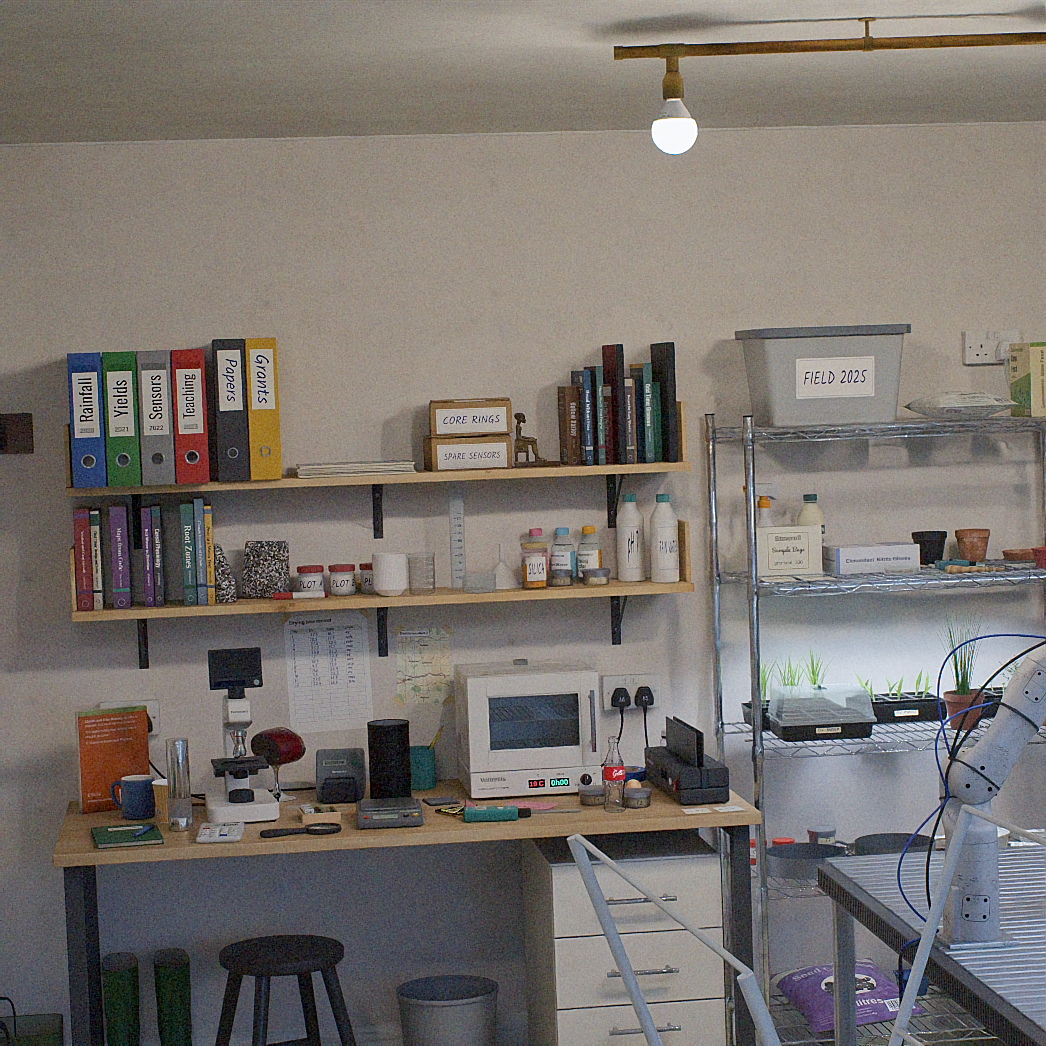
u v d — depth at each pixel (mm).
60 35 4115
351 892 6078
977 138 6187
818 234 6145
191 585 5789
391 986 6106
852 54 4742
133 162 5900
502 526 6077
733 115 5799
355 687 6049
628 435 5907
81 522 5734
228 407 5704
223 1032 5632
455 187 6012
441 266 6018
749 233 6120
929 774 6268
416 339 6020
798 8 4110
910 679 6246
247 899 6044
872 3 4083
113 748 5787
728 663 6178
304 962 5460
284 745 5798
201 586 5788
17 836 5956
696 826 5450
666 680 6158
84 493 5694
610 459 5961
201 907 6029
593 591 5875
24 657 5934
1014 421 5759
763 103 5561
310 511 6009
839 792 6238
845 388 5813
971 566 5977
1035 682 4150
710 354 6125
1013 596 6271
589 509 6105
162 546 5904
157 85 4837
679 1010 5553
